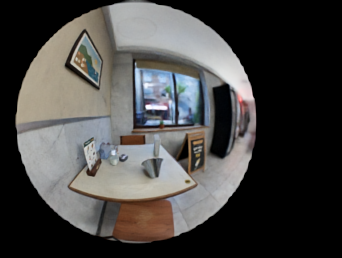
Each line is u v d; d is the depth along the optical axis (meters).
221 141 1.188
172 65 1.481
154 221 0.206
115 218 0.390
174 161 0.526
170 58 1.305
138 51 1.223
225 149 1.003
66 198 0.161
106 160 0.573
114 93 1.333
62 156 0.270
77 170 0.367
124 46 1.221
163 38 0.914
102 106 0.953
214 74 1.329
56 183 0.157
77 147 0.426
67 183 0.233
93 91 0.674
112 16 0.351
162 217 0.229
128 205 0.367
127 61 1.274
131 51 1.219
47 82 0.159
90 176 0.357
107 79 1.075
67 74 0.284
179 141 1.486
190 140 1.073
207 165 1.102
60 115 0.287
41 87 0.132
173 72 1.497
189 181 0.287
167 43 1.045
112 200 0.225
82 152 0.477
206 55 0.936
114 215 0.434
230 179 0.368
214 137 1.467
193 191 0.645
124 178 0.384
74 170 0.337
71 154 0.350
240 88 1.121
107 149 0.657
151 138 1.445
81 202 0.254
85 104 0.551
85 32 0.226
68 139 0.346
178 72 1.505
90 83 0.577
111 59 1.128
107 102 1.161
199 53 1.000
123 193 0.271
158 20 0.456
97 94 0.776
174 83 1.549
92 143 0.469
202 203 0.357
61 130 0.293
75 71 0.332
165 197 0.236
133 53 1.256
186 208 0.409
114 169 0.466
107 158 0.601
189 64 1.339
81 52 0.317
